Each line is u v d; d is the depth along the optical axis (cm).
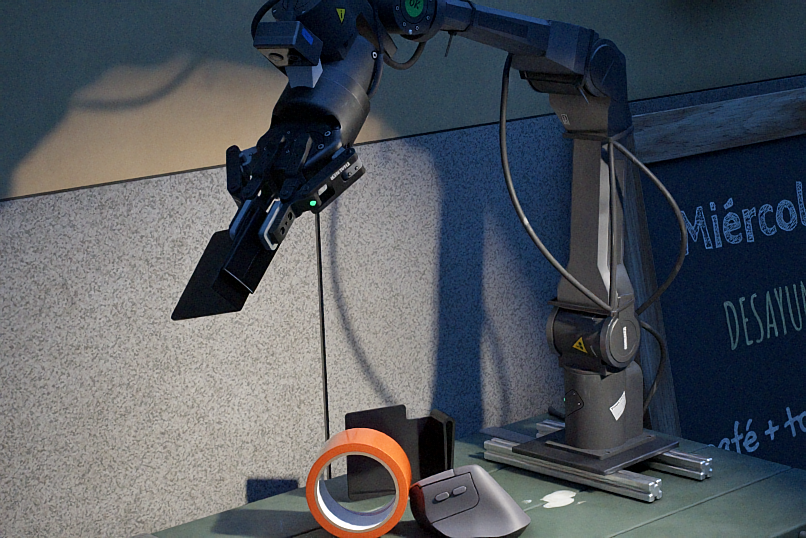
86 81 173.8
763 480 189.8
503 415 217.5
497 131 210.5
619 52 183.0
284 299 193.1
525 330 218.1
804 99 239.8
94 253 176.8
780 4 242.3
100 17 173.8
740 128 231.0
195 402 187.2
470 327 211.9
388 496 189.1
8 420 172.9
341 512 179.8
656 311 218.8
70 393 177.1
